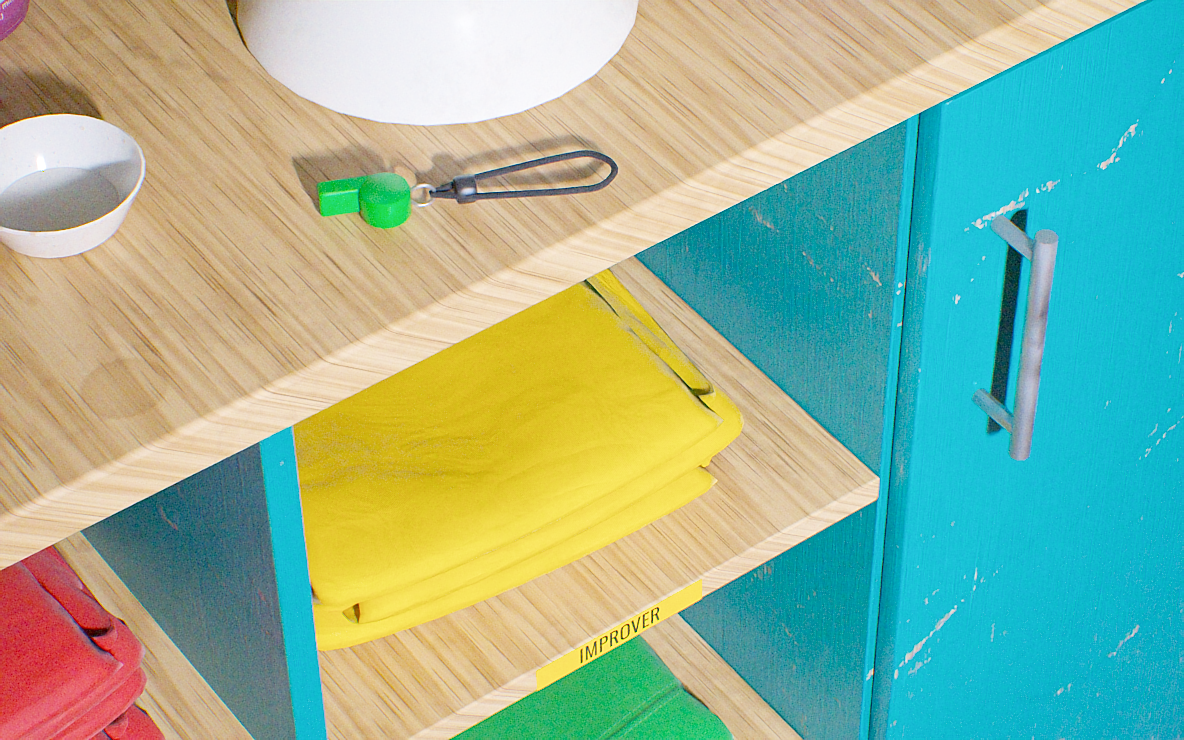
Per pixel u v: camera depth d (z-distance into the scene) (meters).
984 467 1.764
